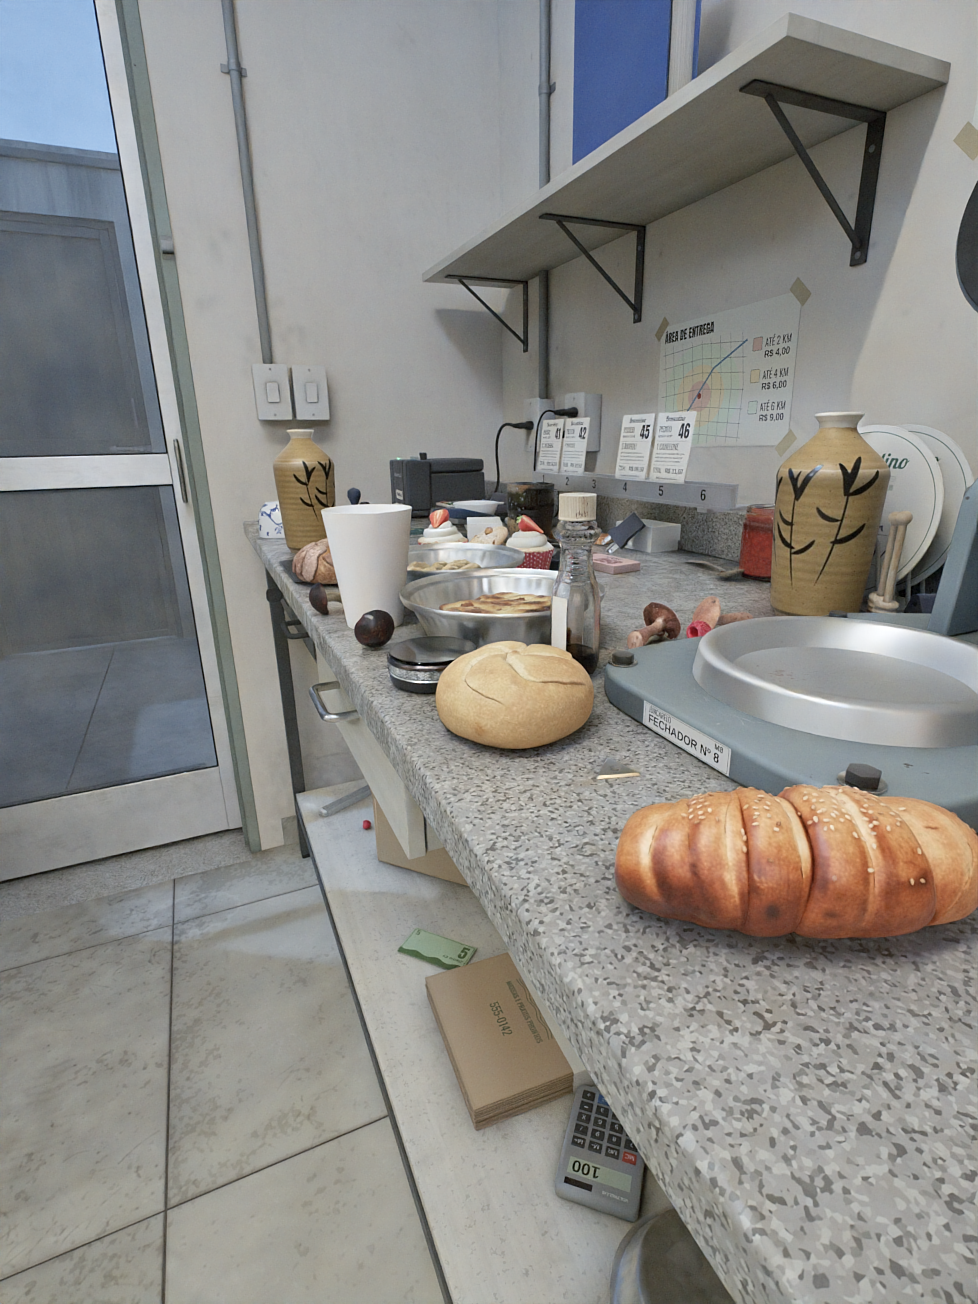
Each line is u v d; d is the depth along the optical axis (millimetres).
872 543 603
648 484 937
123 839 1784
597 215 1087
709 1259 169
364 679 508
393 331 1589
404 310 1586
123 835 1781
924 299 743
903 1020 207
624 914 255
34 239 3082
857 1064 193
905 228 751
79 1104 1126
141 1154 1045
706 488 832
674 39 858
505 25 1473
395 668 478
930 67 676
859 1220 155
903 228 753
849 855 221
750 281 959
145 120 1292
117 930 1527
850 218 808
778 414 945
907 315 763
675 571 885
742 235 960
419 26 1440
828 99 715
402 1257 908
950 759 323
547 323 1476
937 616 513
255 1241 929
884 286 782
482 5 1479
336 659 575
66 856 1736
